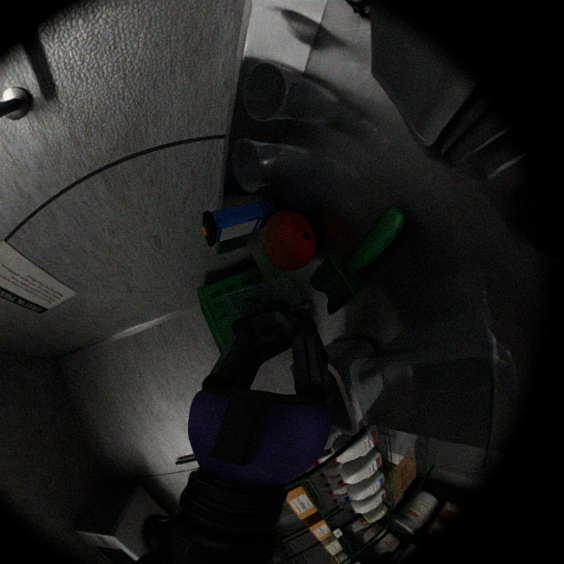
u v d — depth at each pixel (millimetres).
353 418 156
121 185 225
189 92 128
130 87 85
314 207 252
